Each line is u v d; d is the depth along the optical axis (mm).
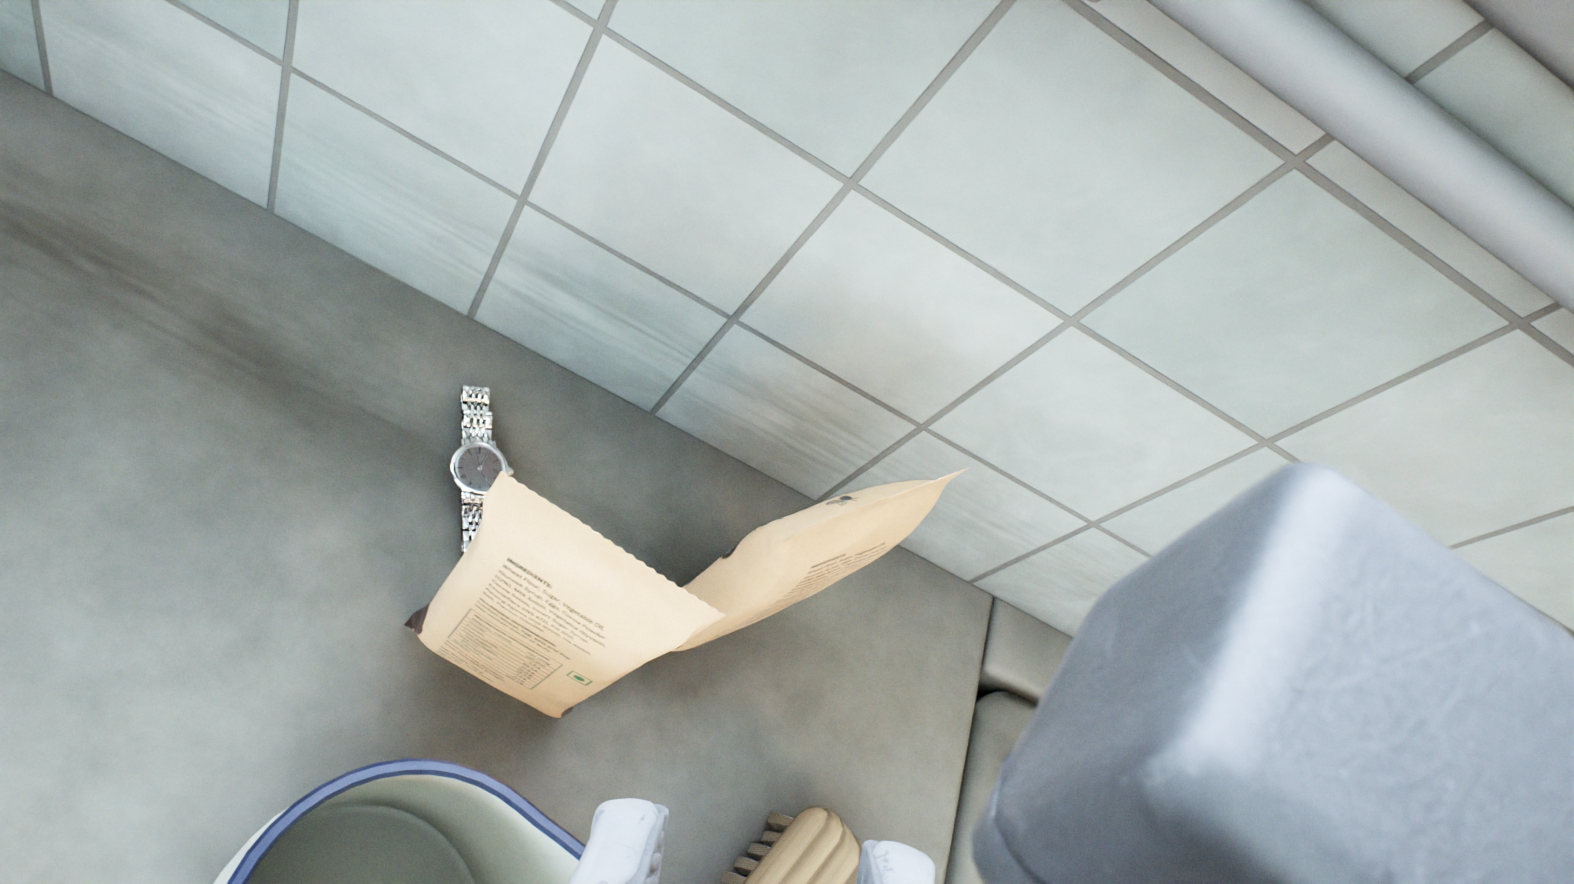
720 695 490
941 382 448
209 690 398
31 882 353
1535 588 448
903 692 536
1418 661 51
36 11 420
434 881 403
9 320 418
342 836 395
